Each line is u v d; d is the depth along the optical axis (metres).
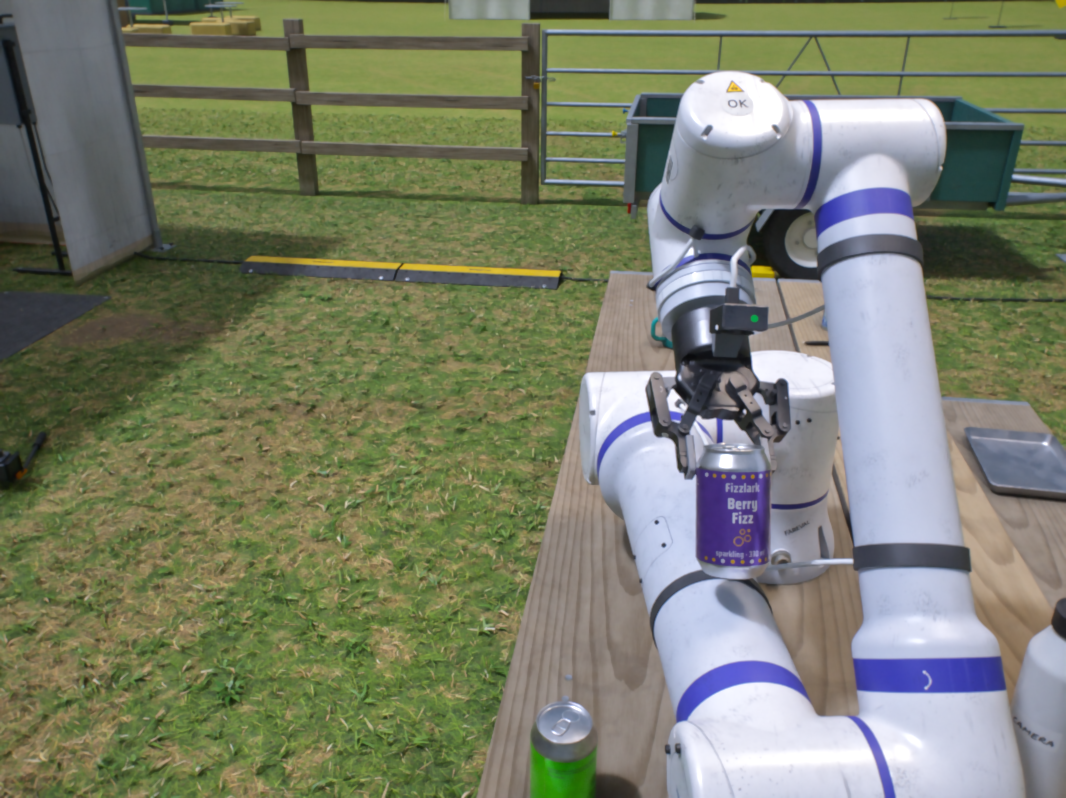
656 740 1.012
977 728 0.691
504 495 2.894
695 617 0.841
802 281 2.533
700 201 0.861
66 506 2.859
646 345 2.096
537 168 6.548
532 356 3.990
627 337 2.143
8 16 4.647
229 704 2.083
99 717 2.050
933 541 0.740
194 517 2.800
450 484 2.952
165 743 1.980
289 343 4.127
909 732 0.702
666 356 2.035
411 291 4.767
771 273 4.898
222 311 4.518
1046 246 5.565
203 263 5.228
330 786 1.874
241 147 6.788
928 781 0.679
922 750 0.692
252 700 2.094
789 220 4.760
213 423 3.387
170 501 2.885
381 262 5.140
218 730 1.997
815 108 0.838
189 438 3.277
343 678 2.154
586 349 4.066
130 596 2.445
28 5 4.368
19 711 2.054
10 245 5.593
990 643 0.718
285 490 2.946
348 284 4.911
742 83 0.830
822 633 1.178
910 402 0.770
